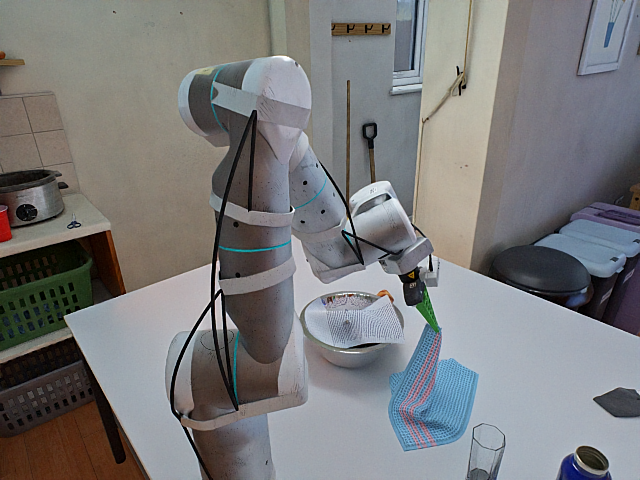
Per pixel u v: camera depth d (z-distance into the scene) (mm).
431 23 1659
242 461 673
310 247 799
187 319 1436
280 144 537
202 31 2225
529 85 1676
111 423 1673
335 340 1192
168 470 928
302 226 747
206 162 2471
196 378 604
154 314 1468
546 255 1764
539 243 2026
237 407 612
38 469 1746
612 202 2960
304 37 2433
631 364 1187
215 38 2278
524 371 1173
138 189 2276
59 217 1799
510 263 1762
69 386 2072
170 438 1003
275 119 518
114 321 1437
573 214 2364
